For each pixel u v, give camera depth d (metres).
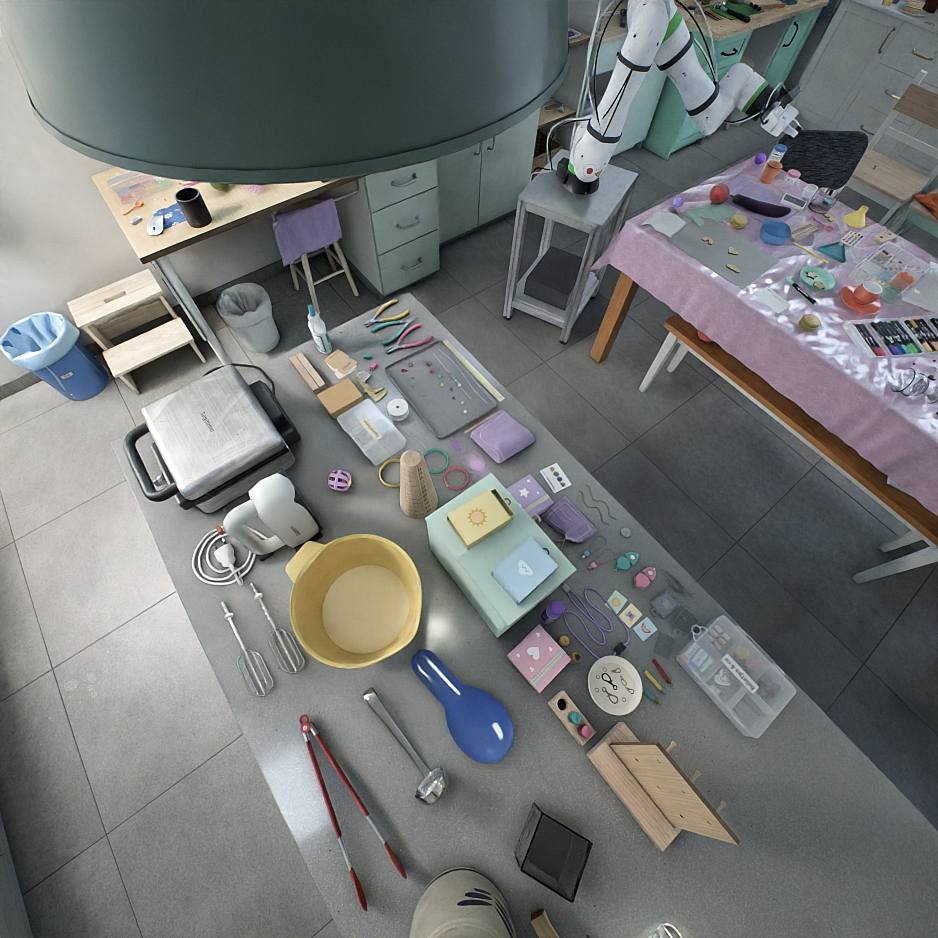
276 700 0.769
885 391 1.323
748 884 0.661
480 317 2.462
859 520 1.934
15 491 1.918
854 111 3.243
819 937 0.630
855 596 1.776
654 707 0.776
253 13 0.107
